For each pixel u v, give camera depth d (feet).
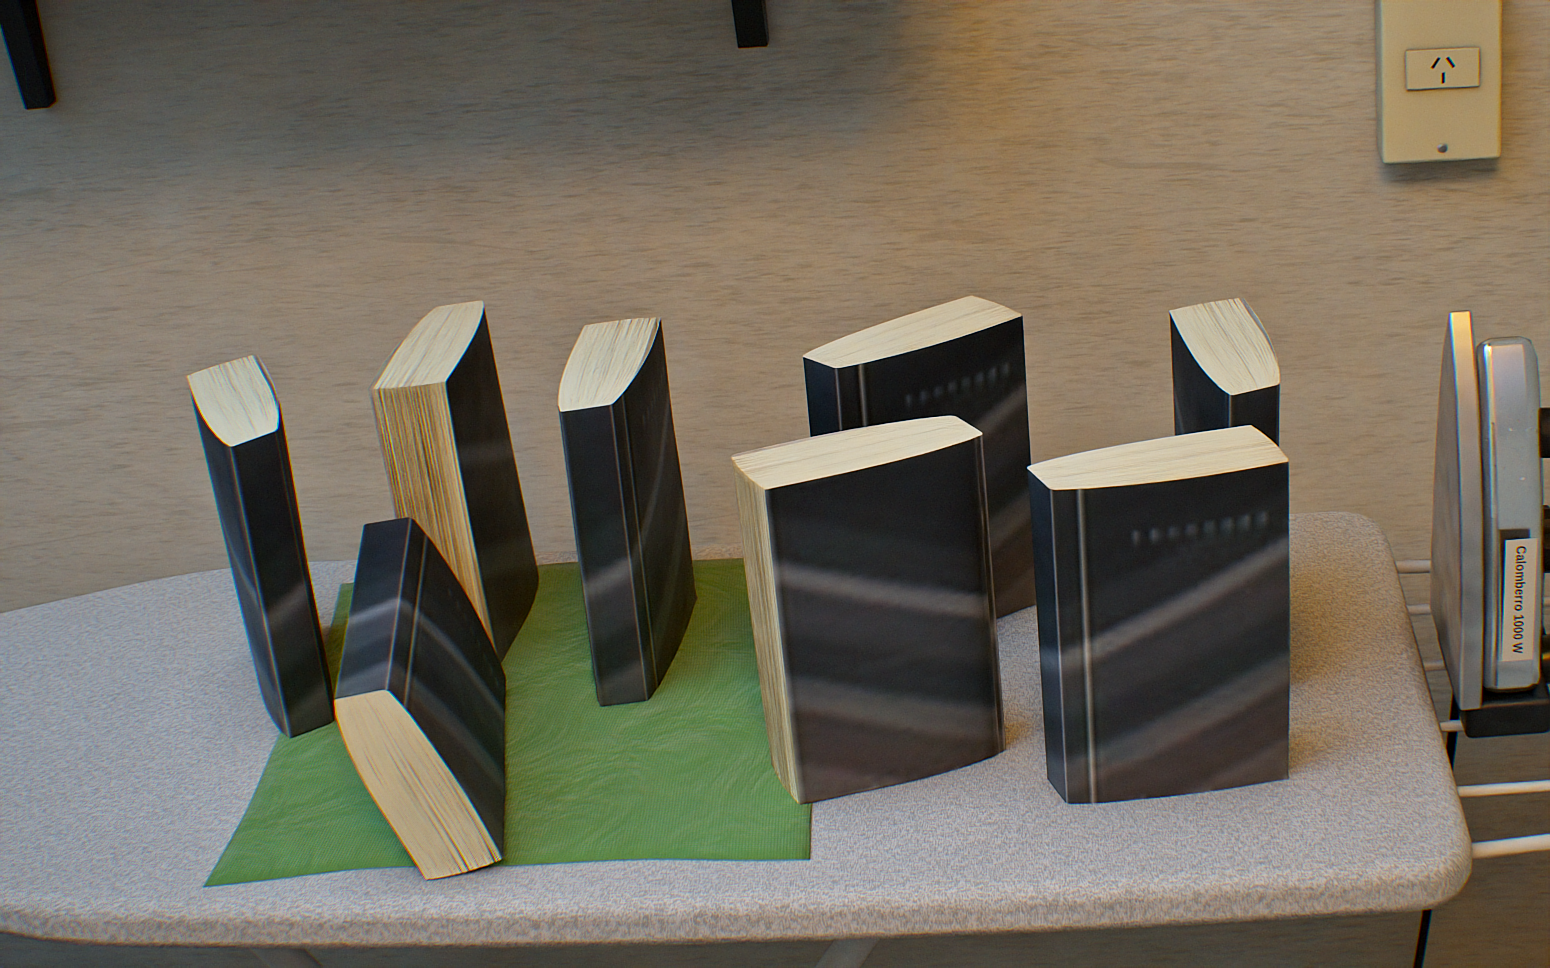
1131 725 3.616
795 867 3.590
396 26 4.563
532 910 3.557
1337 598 4.193
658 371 4.082
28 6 4.521
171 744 4.039
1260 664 3.592
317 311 4.835
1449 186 4.615
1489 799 5.237
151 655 4.334
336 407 4.929
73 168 4.717
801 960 5.510
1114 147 4.612
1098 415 4.863
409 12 4.549
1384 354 4.777
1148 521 3.450
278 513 3.881
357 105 4.637
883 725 3.723
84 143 4.693
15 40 4.529
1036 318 4.776
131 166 4.711
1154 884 3.490
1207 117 4.577
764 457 3.597
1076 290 4.746
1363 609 4.150
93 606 4.529
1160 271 4.720
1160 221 4.674
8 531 5.102
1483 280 4.698
